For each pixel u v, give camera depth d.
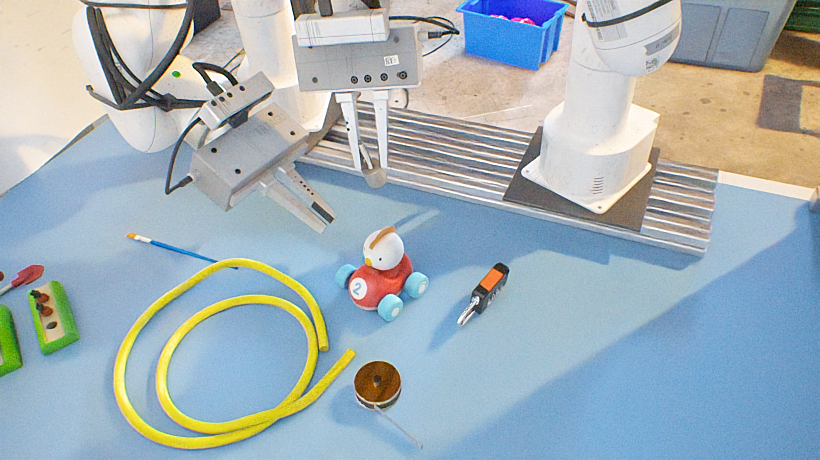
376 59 0.634
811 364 0.629
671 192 0.787
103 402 0.643
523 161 0.839
